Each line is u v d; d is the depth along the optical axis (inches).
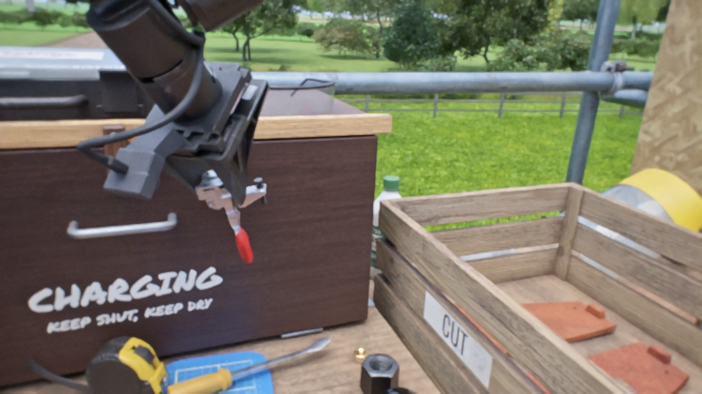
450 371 25.75
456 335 24.87
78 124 20.75
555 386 18.72
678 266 43.25
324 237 26.48
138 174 15.45
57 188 21.27
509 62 1511.27
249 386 24.07
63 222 21.78
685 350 30.27
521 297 36.07
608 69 53.64
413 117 834.80
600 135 750.25
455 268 24.49
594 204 35.54
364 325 29.46
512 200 35.79
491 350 22.37
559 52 1516.78
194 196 23.38
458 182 499.93
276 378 24.90
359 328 29.16
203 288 24.99
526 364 20.14
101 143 14.23
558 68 1595.87
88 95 22.28
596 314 32.83
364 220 27.01
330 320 28.32
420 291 28.12
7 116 21.41
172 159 18.82
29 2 13.05
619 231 33.80
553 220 37.81
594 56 54.49
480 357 23.08
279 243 25.68
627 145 685.49
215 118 17.20
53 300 22.68
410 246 28.83
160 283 24.15
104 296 23.42
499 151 623.48
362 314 28.97
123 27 14.13
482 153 616.33
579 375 17.57
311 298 27.41
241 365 25.47
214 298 25.39
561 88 50.89
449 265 24.99
